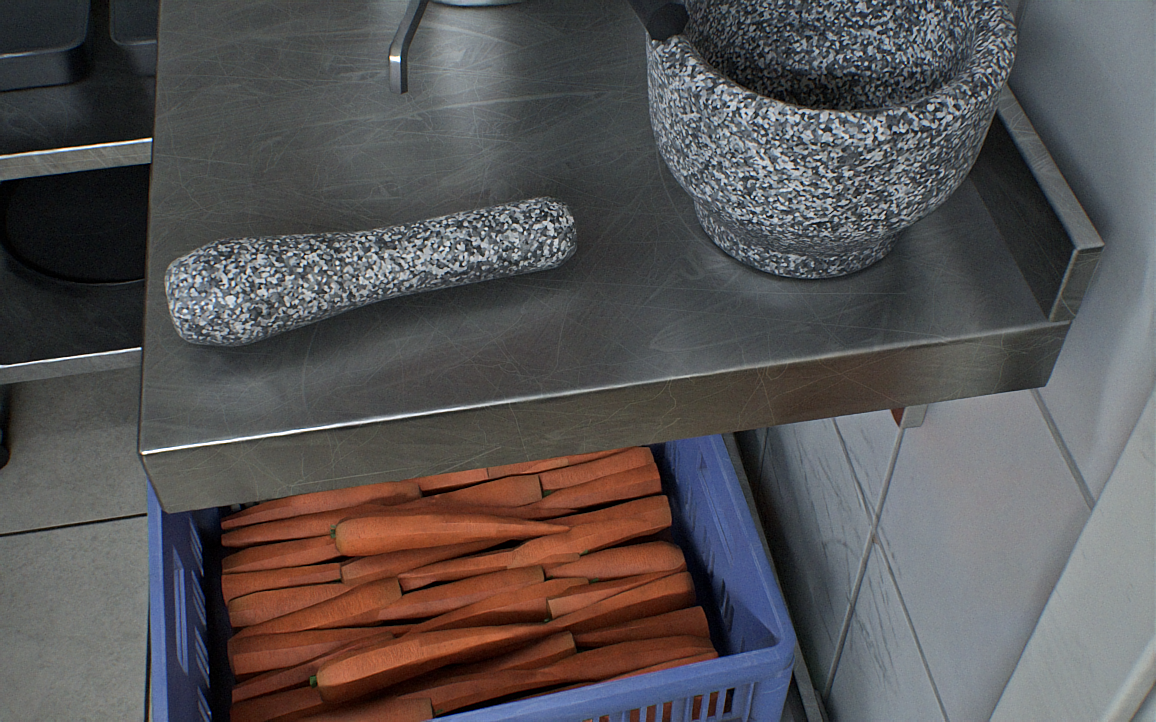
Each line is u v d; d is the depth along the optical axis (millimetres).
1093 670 538
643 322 504
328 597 999
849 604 919
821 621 998
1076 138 521
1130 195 488
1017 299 510
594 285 517
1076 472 559
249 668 963
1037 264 502
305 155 567
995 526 651
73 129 1448
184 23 628
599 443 508
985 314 505
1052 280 492
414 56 610
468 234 496
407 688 945
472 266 498
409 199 549
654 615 991
